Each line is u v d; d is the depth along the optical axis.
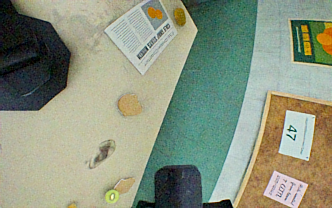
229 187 0.638
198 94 0.963
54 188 0.238
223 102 0.829
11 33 0.063
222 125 0.785
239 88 0.793
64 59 0.217
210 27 1.123
